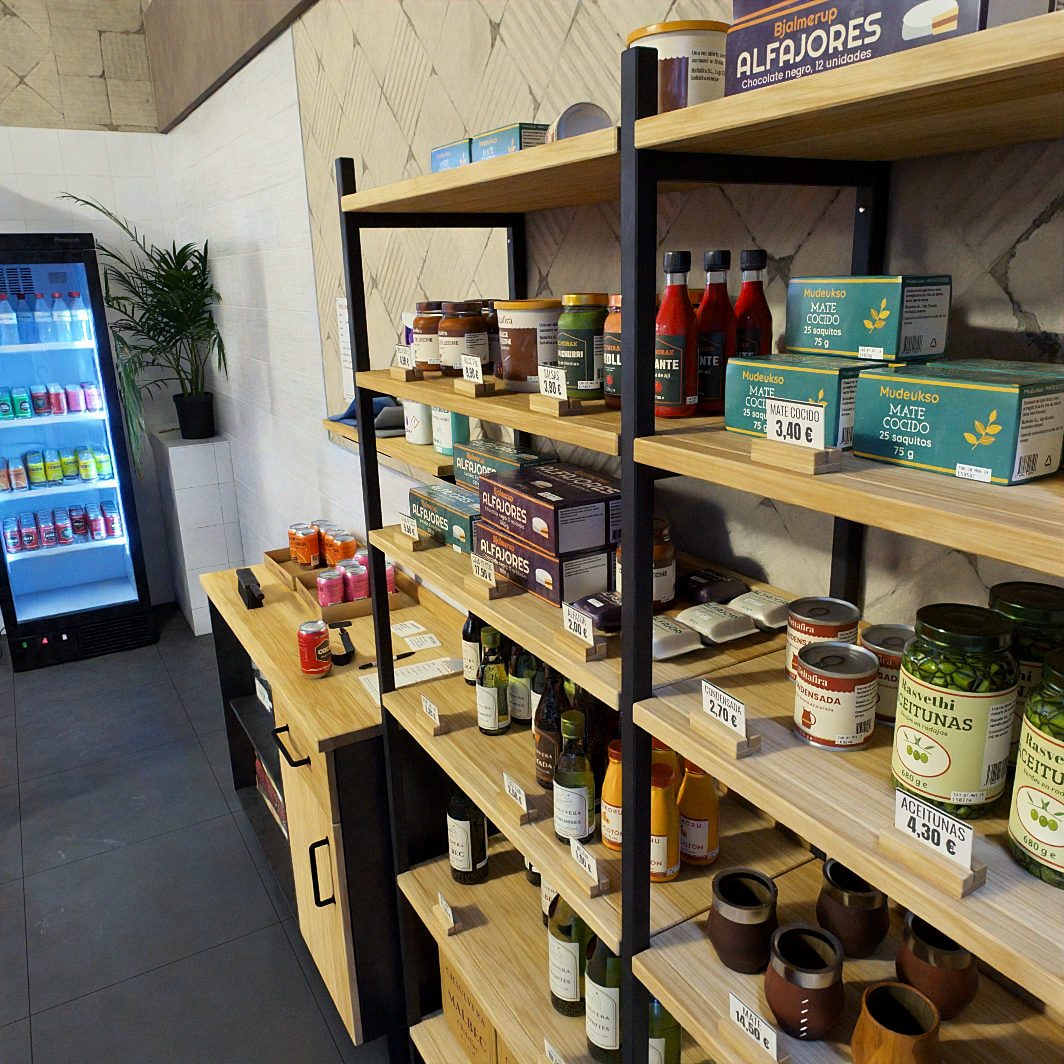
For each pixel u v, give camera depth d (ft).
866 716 2.688
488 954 5.152
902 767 2.421
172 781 10.195
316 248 8.707
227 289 12.330
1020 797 2.139
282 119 8.967
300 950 7.576
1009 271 2.817
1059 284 2.692
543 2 4.756
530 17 4.885
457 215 5.060
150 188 14.281
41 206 13.596
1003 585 2.565
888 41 2.089
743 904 3.381
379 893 6.008
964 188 2.901
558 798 3.942
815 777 2.577
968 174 2.881
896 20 2.064
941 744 2.307
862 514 2.067
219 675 8.922
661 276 4.287
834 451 2.251
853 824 2.356
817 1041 2.952
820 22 2.232
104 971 7.409
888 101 1.920
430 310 4.787
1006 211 2.794
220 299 12.820
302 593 7.861
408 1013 6.218
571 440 3.111
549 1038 4.577
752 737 2.693
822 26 2.229
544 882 5.240
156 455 14.906
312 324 9.223
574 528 3.855
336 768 5.638
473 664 5.500
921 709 2.327
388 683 5.509
